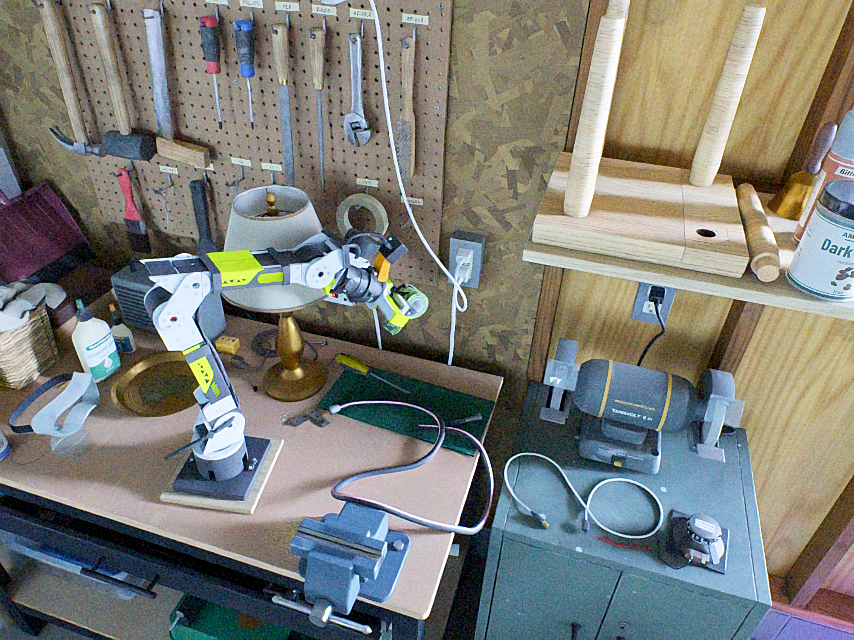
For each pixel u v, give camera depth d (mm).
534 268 1344
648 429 1318
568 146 1172
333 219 1401
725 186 1040
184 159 1369
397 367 1480
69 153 1559
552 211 943
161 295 944
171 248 1640
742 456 1342
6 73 1476
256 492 1162
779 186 1167
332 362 1487
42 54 1414
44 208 1627
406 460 1251
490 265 1373
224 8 1197
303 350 1373
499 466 1737
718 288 860
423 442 1291
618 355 1509
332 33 1161
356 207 1286
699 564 1126
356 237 1075
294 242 1136
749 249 892
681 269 886
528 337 1453
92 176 1547
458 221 1335
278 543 1090
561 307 1481
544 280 1353
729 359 1326
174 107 1359
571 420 1412
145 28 1272
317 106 1199
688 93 1138
